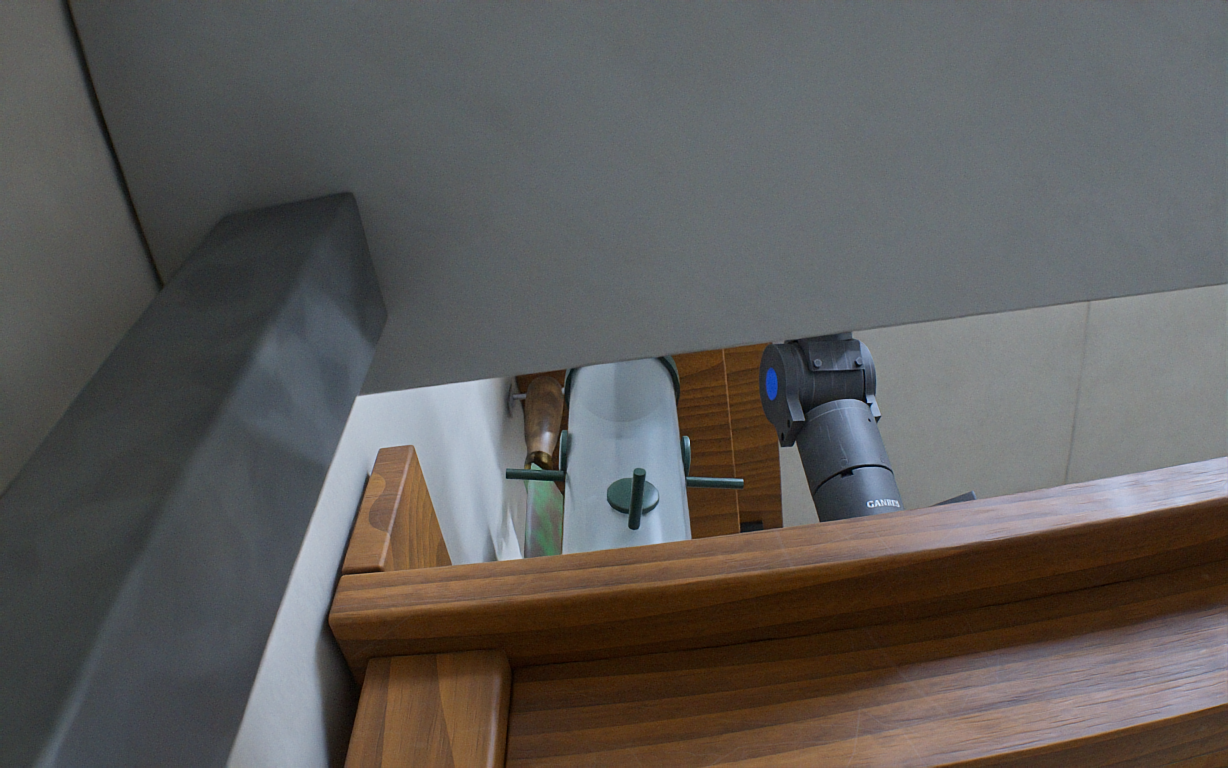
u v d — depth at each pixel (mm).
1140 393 2023
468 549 625
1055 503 340
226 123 242
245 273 214
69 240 227
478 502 674
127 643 121
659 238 260
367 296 253
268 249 225
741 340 276
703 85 237
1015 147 243
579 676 353
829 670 335
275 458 181
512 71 236
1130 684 299
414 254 263
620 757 318
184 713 132
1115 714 290
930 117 240
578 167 249
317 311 215
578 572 355
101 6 224
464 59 234
